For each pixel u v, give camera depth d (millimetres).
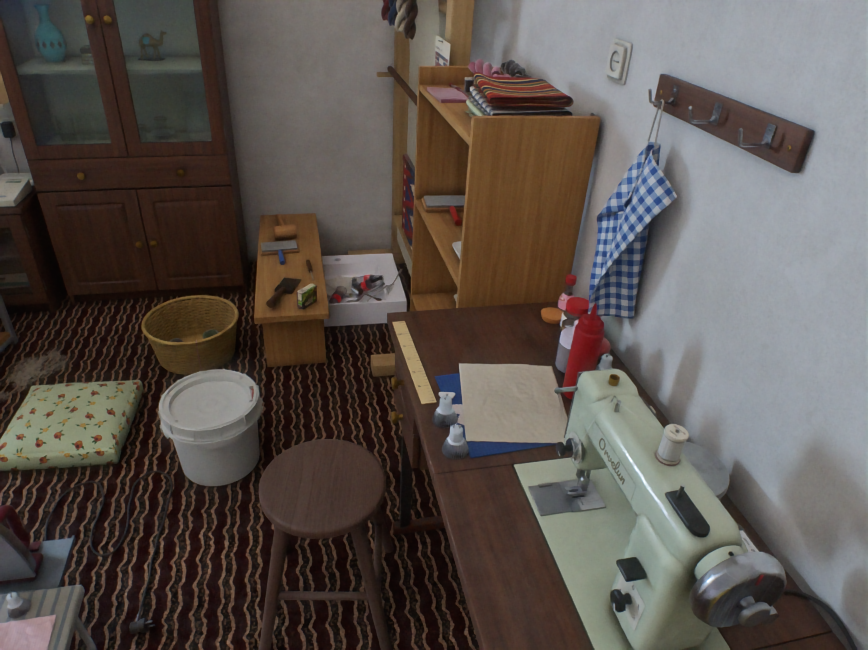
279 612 1607
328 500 1365
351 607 1630
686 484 709
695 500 689
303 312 2310
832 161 786
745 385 982
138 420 2201
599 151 1399
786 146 841
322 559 1752
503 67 1775
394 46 2792
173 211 2679
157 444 2105
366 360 2582
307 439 2164
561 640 787
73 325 2695
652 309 1235
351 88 2911
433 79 1808
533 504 977
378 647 1540
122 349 2562
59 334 2631
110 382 2234
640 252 1226
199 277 2875
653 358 1245
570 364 1176
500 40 1984
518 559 889
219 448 1844
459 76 1819
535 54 1713
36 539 1751
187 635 1538
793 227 860
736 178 966
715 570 610
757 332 947
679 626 723
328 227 3275
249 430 1932
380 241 3384
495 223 1441
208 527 1824
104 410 2086
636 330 1301
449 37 1845
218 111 2493
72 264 2713
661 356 1215
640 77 1209
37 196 2644
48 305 2746
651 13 1153
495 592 842
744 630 808
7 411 2203
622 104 1284
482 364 1292
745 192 949
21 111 2337
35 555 1448
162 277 2835
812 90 806
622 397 842
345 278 3084
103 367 2452
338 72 2859
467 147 1946
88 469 1990
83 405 2090
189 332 2658
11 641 1275
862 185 745
